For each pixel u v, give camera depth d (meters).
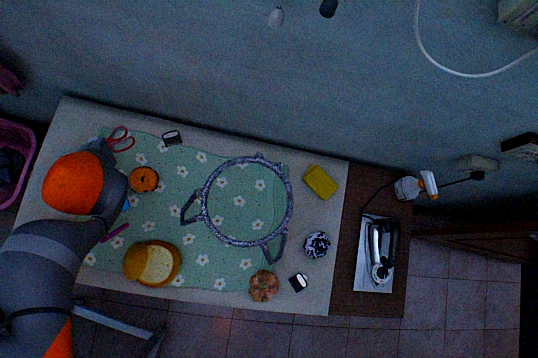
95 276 0.819
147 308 1.444
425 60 0.592
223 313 1.569
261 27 0.549
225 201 1.015
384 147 1.070
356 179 1.215
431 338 1.931
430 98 0.725
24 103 1.077
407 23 0.504
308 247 1.044
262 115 0.925
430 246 2.106
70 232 0.530
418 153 1.090
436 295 2.024
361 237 1.144
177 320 1.479
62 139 0.878
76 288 1.345
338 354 1.713
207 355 1.482
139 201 0.919
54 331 0.428
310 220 1.101
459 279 2.115
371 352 1.779
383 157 1.174
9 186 1.333
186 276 0.912
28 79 0.856
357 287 1.089
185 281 0.906
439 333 1.958
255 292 0.948
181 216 0.941
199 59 0.667
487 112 0.757
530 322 2.224
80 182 0.594
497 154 1.018
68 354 0.432
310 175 1.127
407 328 1.896
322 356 1.680
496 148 0.969
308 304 1.020
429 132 0.909
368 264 1.111
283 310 0.991
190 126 1.041
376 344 1.803
